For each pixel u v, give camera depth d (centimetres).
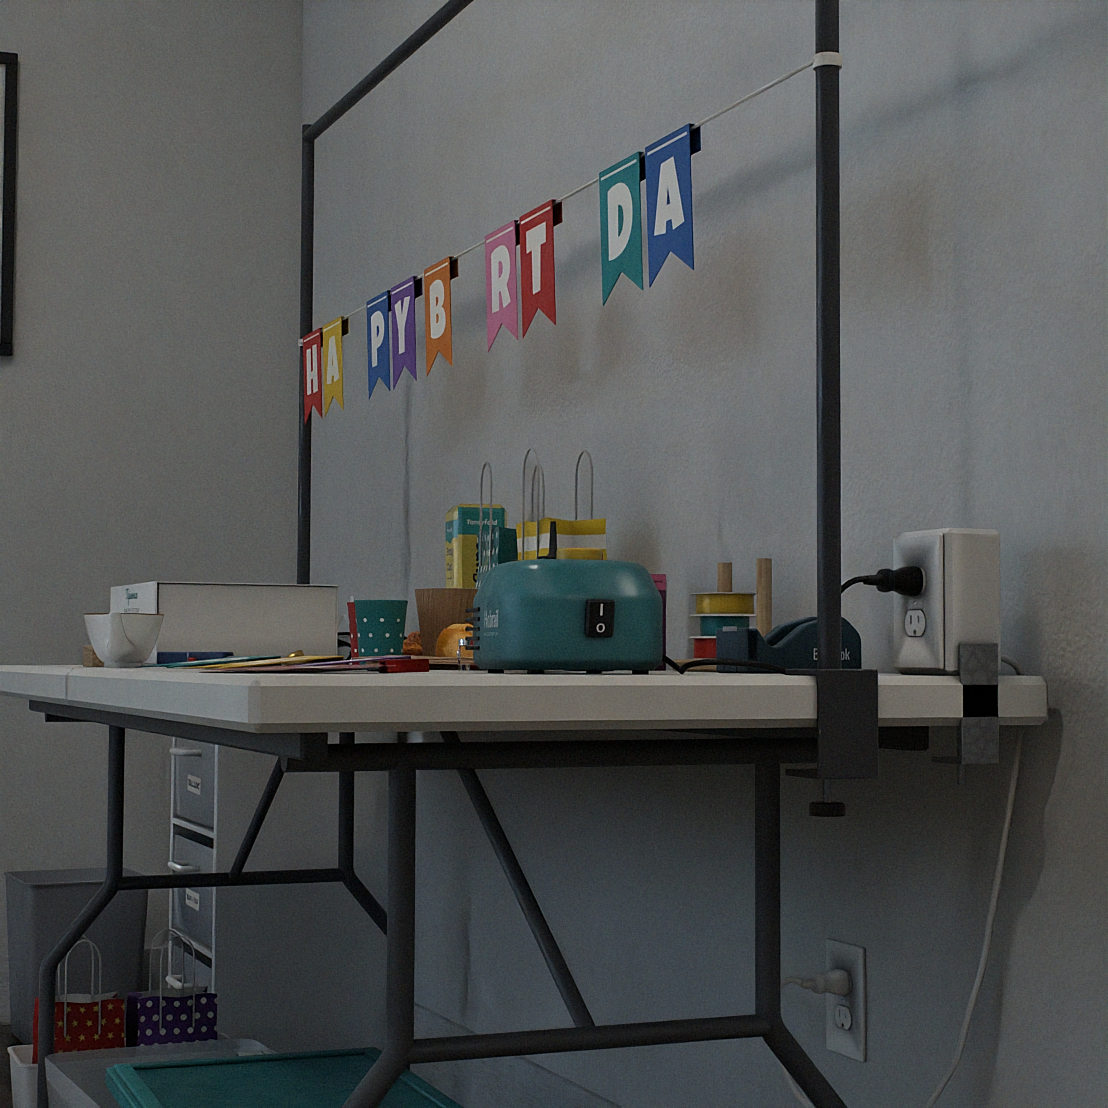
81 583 419.1
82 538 419.6
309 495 342.2
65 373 420.0
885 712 176.4
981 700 180.4
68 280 421.2
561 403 299.5
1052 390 188.0
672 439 263.8
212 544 430.2
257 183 438.0
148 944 420.8
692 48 261.2
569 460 296.1
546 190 307.2
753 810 240.5
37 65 420.9
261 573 434.1
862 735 175.0
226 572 431.1
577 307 294.7
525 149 315.9
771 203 240.1
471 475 335.2
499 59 327.8
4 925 409.7
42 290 419.0
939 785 203.8
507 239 250.1
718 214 253.0
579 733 290.1
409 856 178.6
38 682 260.2
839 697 174.3
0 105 416.4
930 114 208.4
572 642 177.7
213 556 430.2
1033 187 191.5
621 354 279.7
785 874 232.9
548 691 164.1
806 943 228.0
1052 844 186.2
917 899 207.0
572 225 297.3
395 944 177.9
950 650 180.3
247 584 305.1
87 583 419.6
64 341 420.2
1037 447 189.9
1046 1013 186.4
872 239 218.5
